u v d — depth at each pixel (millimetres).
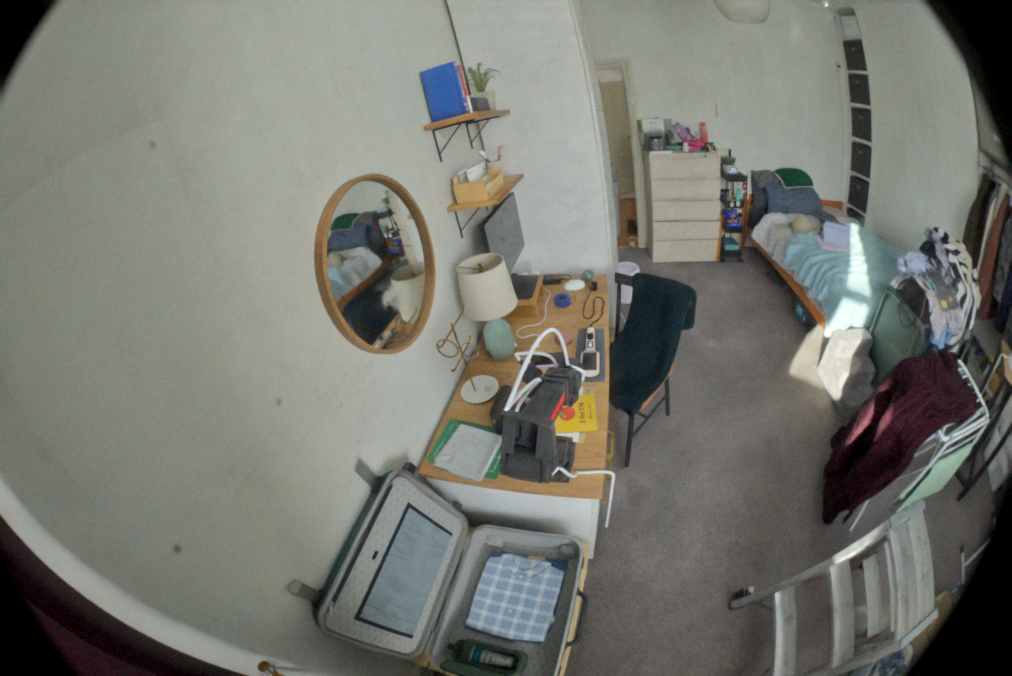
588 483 788
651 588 991
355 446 732
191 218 367
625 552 1165
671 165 2549
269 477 494
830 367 1357
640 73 2425
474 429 1012
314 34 524
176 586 246
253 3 340
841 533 737
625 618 918
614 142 4891
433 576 758
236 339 461
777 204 2365
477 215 1500
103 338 234
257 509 453
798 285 1868
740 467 1290
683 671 632
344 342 721
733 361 1862
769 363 1739
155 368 316
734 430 1472
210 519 357
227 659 254
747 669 505
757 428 1422
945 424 290
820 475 1031
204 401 393
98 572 122
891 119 980
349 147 709
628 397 1287
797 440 1251
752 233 2515
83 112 129
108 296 242
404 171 942
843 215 2084
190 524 318
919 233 1061
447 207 1203
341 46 616
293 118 535
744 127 2352
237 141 424
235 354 458
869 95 1154
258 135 464
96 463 193
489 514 1025
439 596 737
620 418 1785
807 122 1980
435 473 919
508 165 1557
